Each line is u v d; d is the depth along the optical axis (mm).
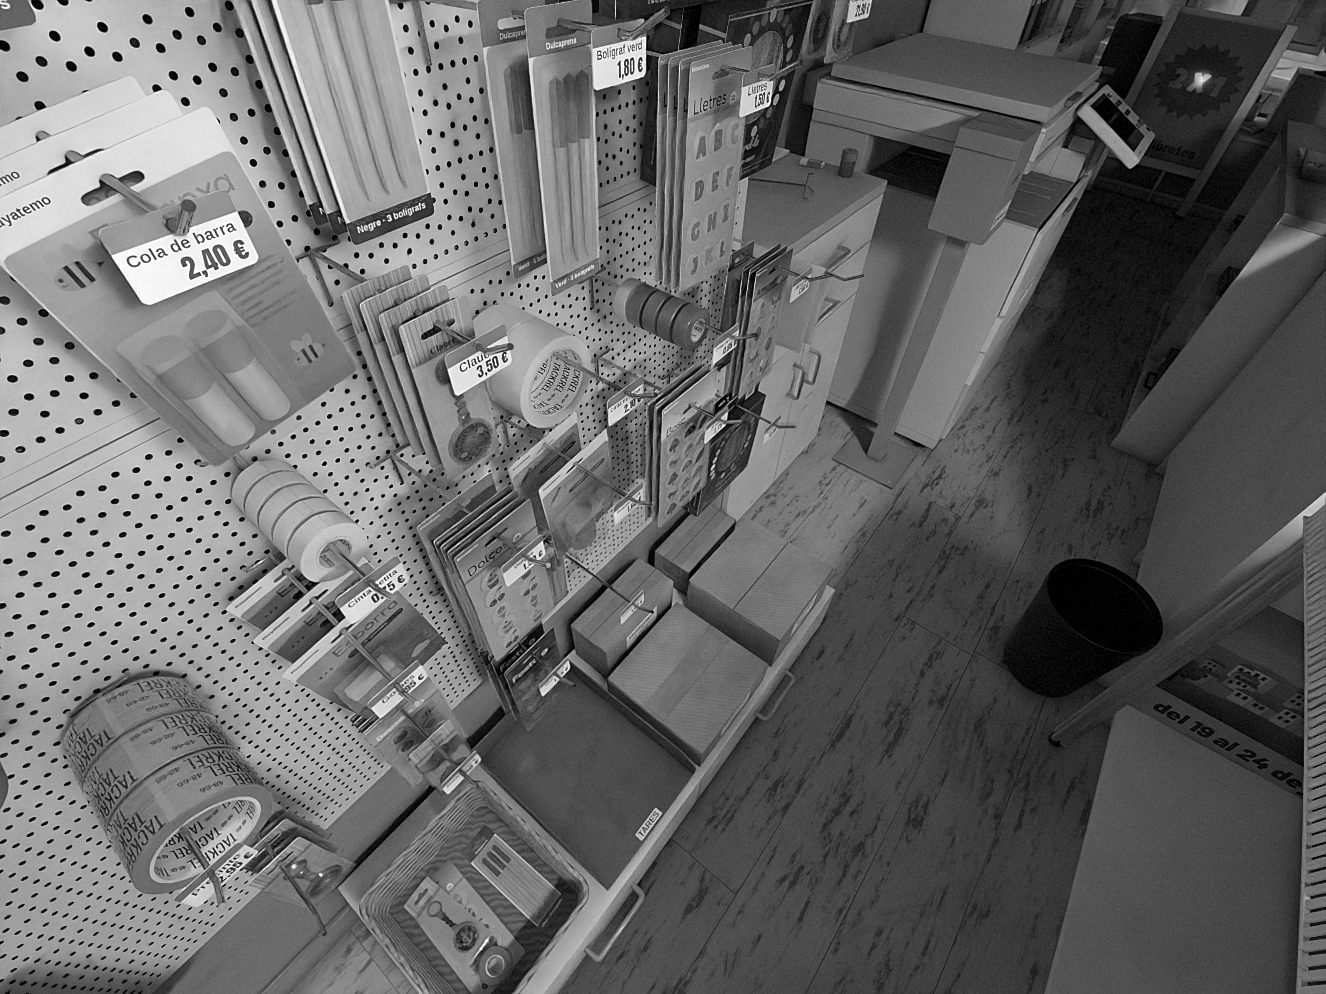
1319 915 466
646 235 810
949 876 1205
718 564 1339
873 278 1791
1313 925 469
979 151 1270
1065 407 2250
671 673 1207
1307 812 536
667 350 1001
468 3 413
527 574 646
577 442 789
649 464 830
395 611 575
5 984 554
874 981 1086
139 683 504
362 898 924
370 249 516
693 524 1441
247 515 456
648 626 1303
